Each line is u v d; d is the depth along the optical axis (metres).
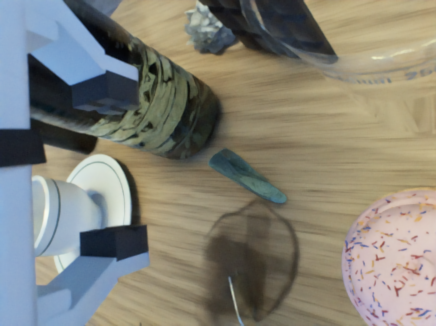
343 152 0.169
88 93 0.107
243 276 0.182
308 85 0.189
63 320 0.080
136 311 0.236
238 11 0.171
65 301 0.081
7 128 0.065
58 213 0.227
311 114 0.184
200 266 0.209
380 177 0.156
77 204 0.242
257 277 0.183
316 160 0.177
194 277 0.210
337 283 0.158
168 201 0.239
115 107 0.118
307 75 0.191
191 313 0.206
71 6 0.138
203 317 0.200
